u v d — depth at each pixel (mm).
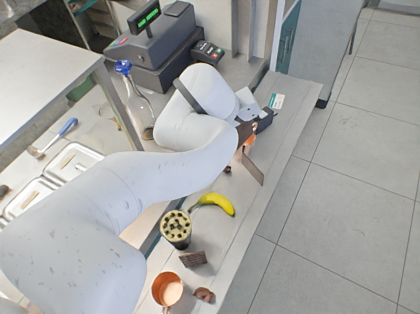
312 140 2063
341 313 1426
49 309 220
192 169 353
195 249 848
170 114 437
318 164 1942
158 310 762
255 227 869
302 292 1497
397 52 2536
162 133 439
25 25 2368
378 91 2283
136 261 247
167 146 452
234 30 1185
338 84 2372
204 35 1297
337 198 1785
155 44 1056
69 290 213
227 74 1217
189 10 1170
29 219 251
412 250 1566
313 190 1832
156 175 336
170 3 1289
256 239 1683
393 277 1497
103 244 241
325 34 1777
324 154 1984
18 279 232
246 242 845
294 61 2039
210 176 380
